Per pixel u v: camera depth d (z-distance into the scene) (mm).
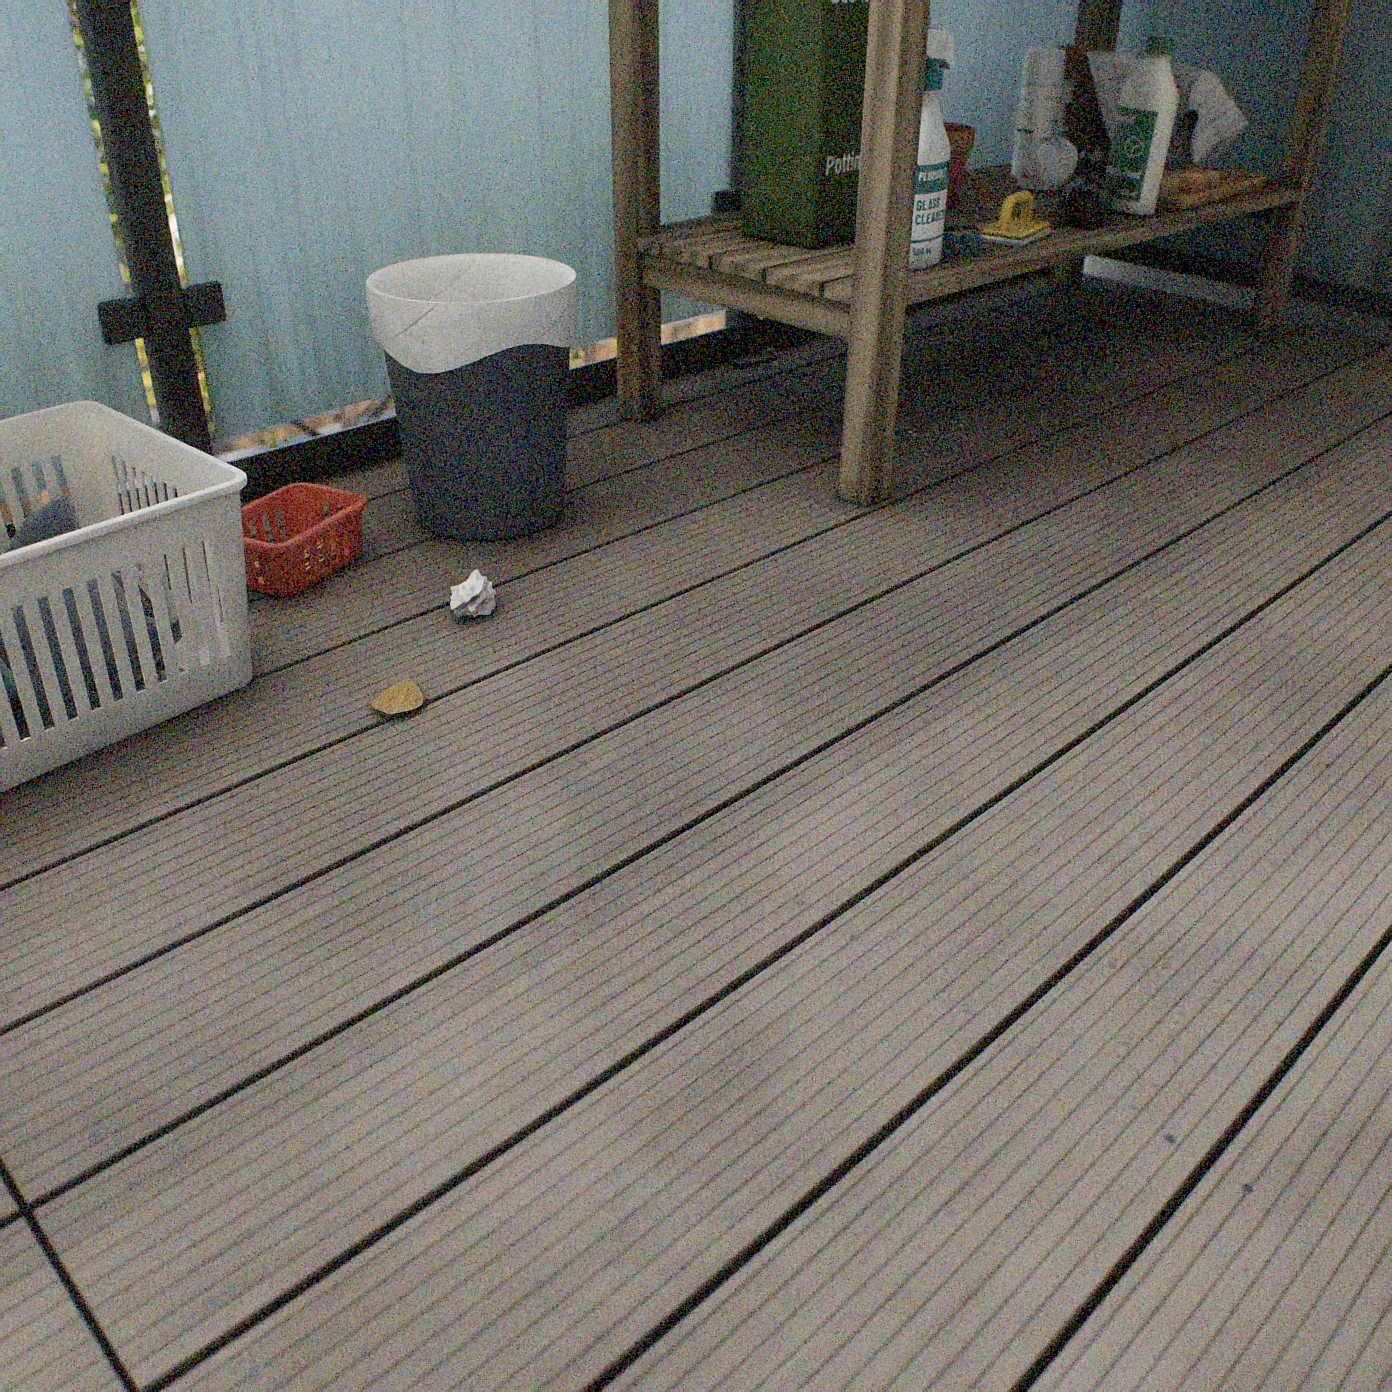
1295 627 1264
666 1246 666
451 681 1157
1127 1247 667
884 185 1318
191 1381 597
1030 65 1968
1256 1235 672
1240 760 1061
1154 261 2379
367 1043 785
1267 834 975
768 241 1608
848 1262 659
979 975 842
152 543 1009
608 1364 610
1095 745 1079
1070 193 1687
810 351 2047
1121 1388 600
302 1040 786
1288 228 2077
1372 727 1107
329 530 1312
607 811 992
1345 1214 683
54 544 939
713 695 1141
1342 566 1388
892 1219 682
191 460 1101
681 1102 749
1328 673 1187
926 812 996
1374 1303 637
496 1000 818
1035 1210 687
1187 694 1152
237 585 1089
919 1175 706
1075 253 1621
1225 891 916
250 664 1141
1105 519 1487
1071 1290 645
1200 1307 636
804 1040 792
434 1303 636
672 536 1430
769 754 1062
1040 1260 660
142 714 1070
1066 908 900
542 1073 767
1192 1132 731
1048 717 1116
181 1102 742
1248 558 1401
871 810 997
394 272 1380
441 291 1428
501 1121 735
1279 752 1072
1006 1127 735
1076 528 1464
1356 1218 681
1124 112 1754
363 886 912
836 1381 603
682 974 841
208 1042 783
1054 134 2022
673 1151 719
